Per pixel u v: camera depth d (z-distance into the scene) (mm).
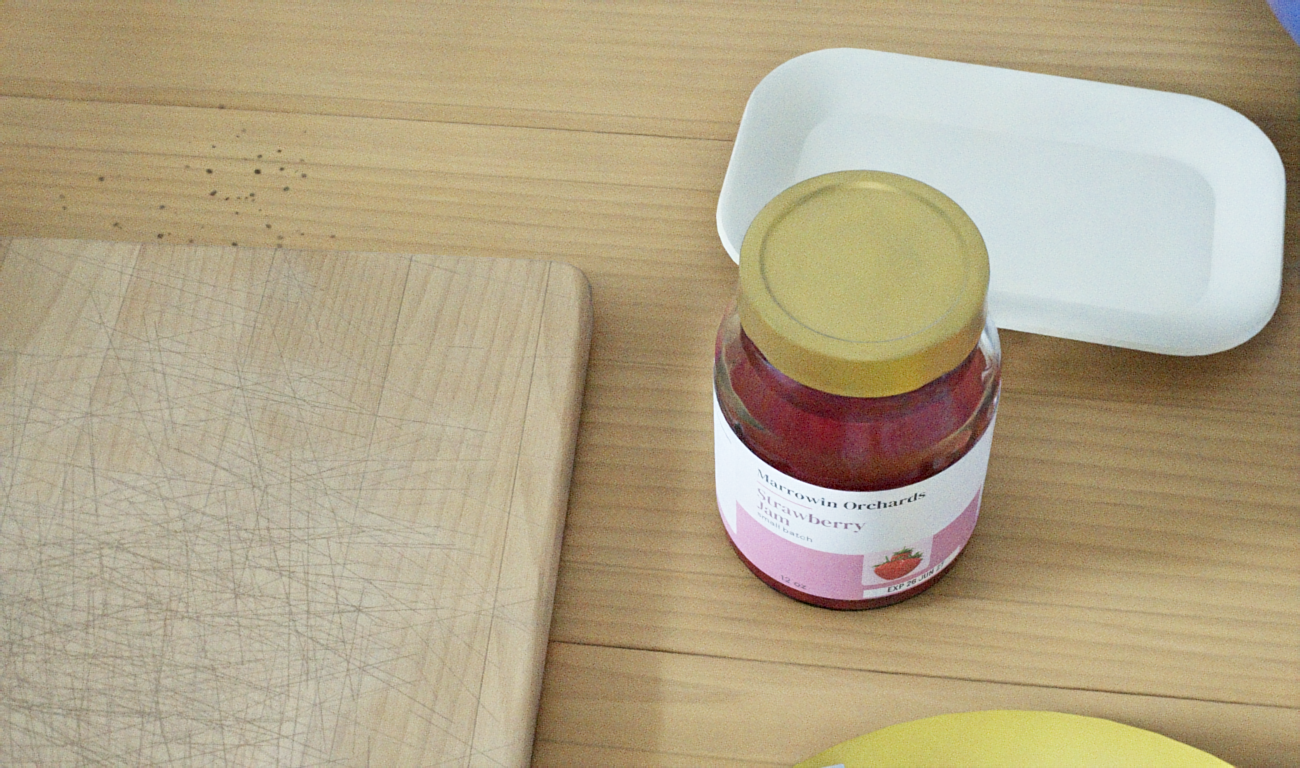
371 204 611
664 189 611
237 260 576
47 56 658
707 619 518
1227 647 507
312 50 655
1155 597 517
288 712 486
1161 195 593
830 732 497
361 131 631
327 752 479
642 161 618
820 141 612
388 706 486
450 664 492
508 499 522
